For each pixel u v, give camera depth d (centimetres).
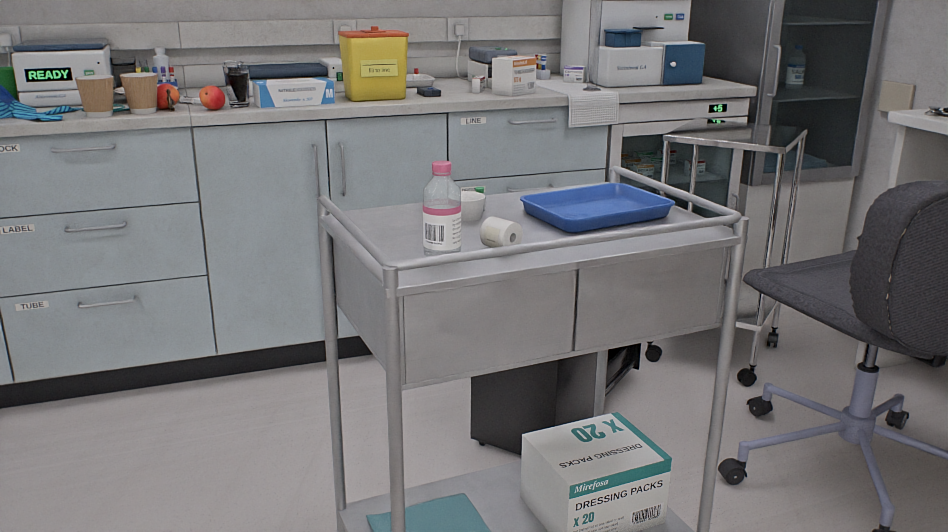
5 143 226.5
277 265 264.3
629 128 291.2
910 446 237.2
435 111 263.1
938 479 221.7
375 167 264.6
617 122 285.0
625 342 141.0
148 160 240.6
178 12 284.6
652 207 147.4
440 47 319.8
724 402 152.8
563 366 216.2
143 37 279.0
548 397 217.2
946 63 297.0
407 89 289.9
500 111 272.7
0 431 242.9
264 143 250.3
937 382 274.4
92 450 233.7
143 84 235.5
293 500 212.3
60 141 231.0
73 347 251.0
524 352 133.0
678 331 145.2
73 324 248.8
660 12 303.6
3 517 204.7
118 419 249.9
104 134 234.3
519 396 222.3
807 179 329.8
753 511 208.6
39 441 237.9
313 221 263.5
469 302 125.7
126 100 264.3
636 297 138.8
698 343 302.7
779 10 299.5
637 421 250.2
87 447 235.1
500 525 169.7
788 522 204.4
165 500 211.9
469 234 141.6
